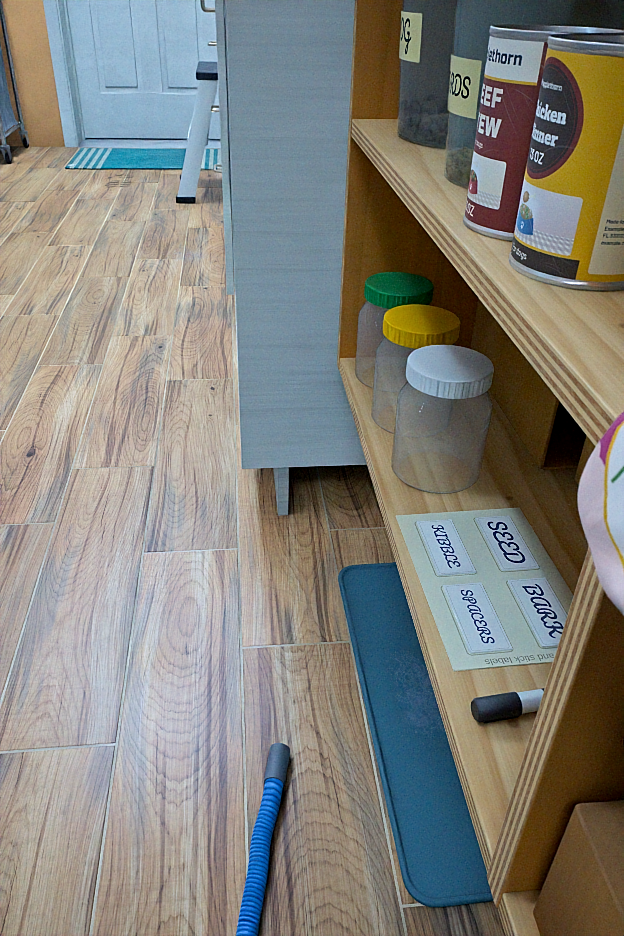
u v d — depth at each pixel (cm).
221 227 267.4
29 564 114.1
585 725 33.3
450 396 67.5
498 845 41.7
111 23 367.7
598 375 30.1
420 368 68.6
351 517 126.1
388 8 77.0
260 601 108.7
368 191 87.3
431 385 67.6
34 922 71.4
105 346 180.7
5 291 209.4
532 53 39.8
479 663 55.3
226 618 105.7
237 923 71.8
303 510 127.4
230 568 114.5
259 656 100.0
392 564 115.1
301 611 107.2
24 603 107.1
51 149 373.9
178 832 79.3
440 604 60.4
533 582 62.8
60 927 71.1
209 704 93.2
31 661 98.2
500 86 41.8
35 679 95.8
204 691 94.8
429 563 64.6
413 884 74.9
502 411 88.0
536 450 77.9
